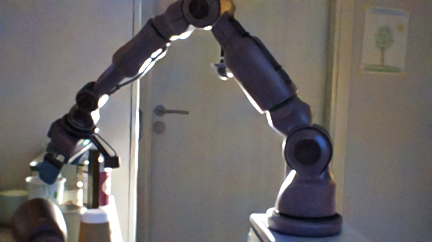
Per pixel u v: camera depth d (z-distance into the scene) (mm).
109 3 1787
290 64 3084
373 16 3049
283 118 1153
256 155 3099
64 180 1450
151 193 3024
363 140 3107
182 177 3043
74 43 1781
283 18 3055
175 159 3028
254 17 3028
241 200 3109
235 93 3049
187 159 3039
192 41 2986
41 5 1755
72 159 1350
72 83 1791
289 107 1152
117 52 1254
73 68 1787
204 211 3080
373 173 3135
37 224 1216
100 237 1179
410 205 3189
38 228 1212
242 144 3081
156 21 1213
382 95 3102
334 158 3076
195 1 1160
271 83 1149
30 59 1764
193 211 3070
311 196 1138
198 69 3005
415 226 3205
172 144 3018
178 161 3032
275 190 3135
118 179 1842
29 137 1784
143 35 1225
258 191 3120
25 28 1753
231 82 3040
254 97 1167
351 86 3068
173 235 3064
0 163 1777
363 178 3128
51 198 1424
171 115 3003
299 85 3103
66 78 1787
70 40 1778
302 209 1140
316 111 3132
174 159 3027
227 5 1184
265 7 3033
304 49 3089
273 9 3041
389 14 3063
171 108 3000
